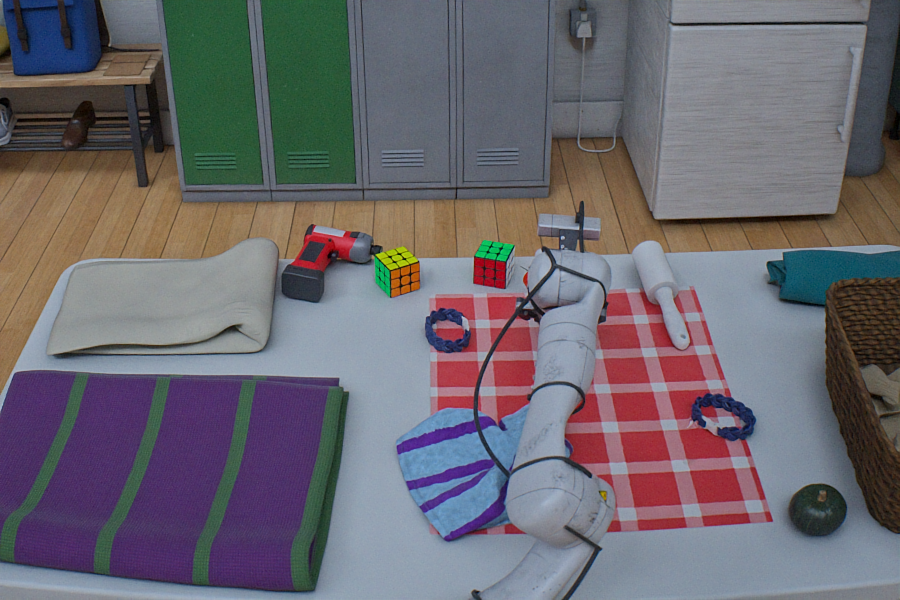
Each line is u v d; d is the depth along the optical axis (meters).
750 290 1.657
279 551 1.202
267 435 1.426
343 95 3.341
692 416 1.392
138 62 3.622
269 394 1.493
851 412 1.263
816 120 2.962
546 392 1.175
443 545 1.246
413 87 3.303
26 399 1.520
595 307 1.260
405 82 3.299
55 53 3.550
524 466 1.112
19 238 3.441
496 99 3.289
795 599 1.110
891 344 1.420
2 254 3.356
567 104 3.737
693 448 1.347
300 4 3.227
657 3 3.074
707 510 1.242
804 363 1.475
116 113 3.954
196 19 3.286
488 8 3.165
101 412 1.489
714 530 1.211
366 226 3.360
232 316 1.633
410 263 1.728
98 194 3.678
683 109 2.998
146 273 1.837
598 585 1.159
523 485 1.096
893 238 3.001
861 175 3.357
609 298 1.680
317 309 1.727
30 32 3.524
